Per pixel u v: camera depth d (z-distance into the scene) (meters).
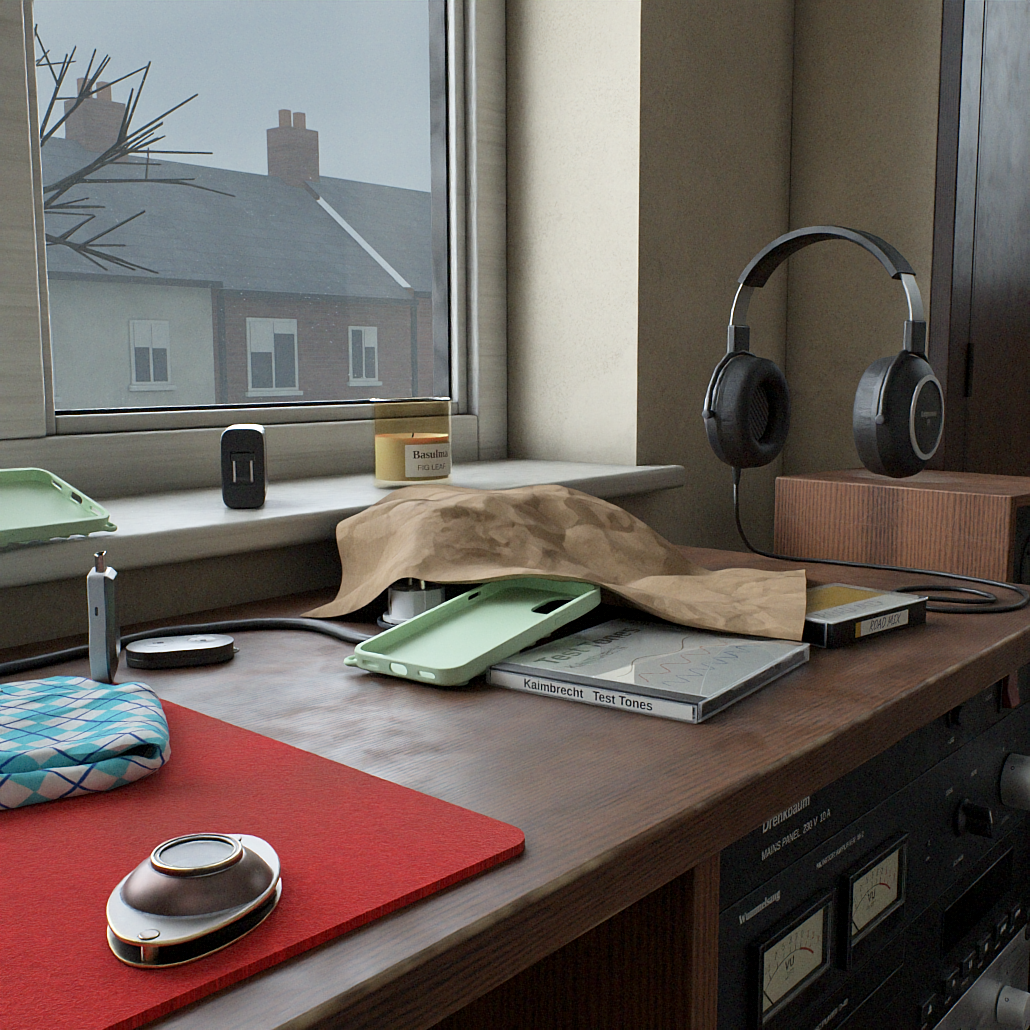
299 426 1.130
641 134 1.212
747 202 1.385
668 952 0.479
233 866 0.349
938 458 1.370
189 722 0.543
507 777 0.480
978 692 0.685
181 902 0.335
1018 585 0.889
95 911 0.355
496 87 1.302
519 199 1.321
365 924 0.354
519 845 0.405
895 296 1.386
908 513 1.127
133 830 0.417
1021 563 1.102
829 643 0.694
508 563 0.789
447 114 1.286
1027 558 1.107
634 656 0.642
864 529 1.164
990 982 0.819
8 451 0.913
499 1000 0.546
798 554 1.224
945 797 0.719
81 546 0.732
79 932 0.342
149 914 0.335
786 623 0.687
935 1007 0.736
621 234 1.236
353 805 0.440
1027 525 1.105
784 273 1.468
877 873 0.644
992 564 1.069
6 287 0.901
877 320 1.403
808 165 1.440
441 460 1.025
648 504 1.277
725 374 0.915
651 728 0.544
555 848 0.409
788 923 0.555
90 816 0.430
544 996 0.527
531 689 0.602
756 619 0.694
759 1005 0.536
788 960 0.567
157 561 0.774
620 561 0.851
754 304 1.417
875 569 0.960
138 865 0.356
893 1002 0.680
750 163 1.383
